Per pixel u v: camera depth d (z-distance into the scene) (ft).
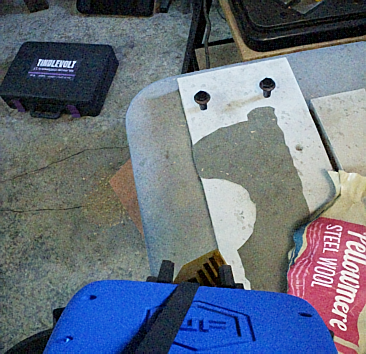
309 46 2.365
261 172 1.566
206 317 0.520
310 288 1.282
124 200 2.085
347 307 1.252
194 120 1.697
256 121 1.663
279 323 0.513
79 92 5.242
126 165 2.152
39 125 5.558
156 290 0.591
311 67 1.847
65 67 5.449
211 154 1.623
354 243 1.330
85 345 0.430
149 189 1.679
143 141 1.775
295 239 1.386
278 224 1.474
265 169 1.570
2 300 4.597
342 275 1.293
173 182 1.681
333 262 1.318
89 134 5.405
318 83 1.807
